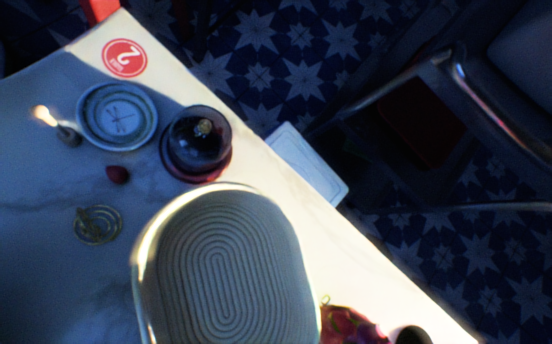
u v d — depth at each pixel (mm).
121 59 444
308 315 404
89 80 427
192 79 471
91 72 430
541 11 566
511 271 1581
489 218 1597
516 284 1575
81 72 426
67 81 419
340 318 429
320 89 1407
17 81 404
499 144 598
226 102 1260
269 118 1308
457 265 1495
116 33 447
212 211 443
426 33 1018
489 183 1633
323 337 433
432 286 1434
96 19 870
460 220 1541
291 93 1358
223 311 430
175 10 1053
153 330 348
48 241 387
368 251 521
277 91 1338
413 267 1419
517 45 584
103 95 418
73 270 390
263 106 1308
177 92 461
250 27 1343
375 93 704
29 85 407
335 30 1478
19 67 974
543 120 644
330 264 496
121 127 422
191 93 467
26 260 379
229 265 439
